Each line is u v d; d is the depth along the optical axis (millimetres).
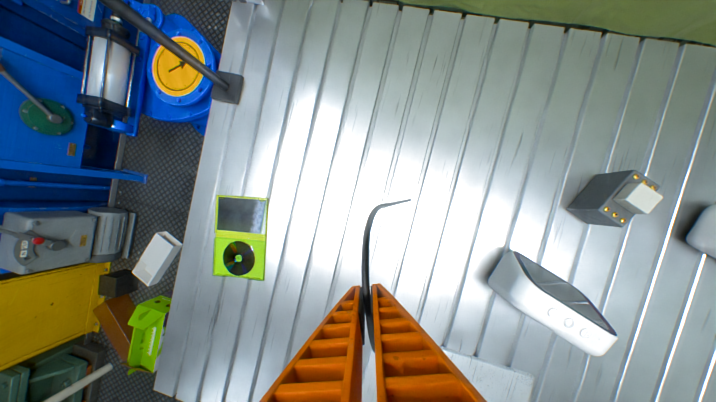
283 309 474
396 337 76
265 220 474
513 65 407
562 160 400
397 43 432
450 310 431
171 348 511
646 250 387
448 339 433
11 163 884
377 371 62
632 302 391
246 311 486
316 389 59
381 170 442
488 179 428
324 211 458
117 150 1371
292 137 464
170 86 1001
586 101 396
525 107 406
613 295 395
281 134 471
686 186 377
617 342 396
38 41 1044
